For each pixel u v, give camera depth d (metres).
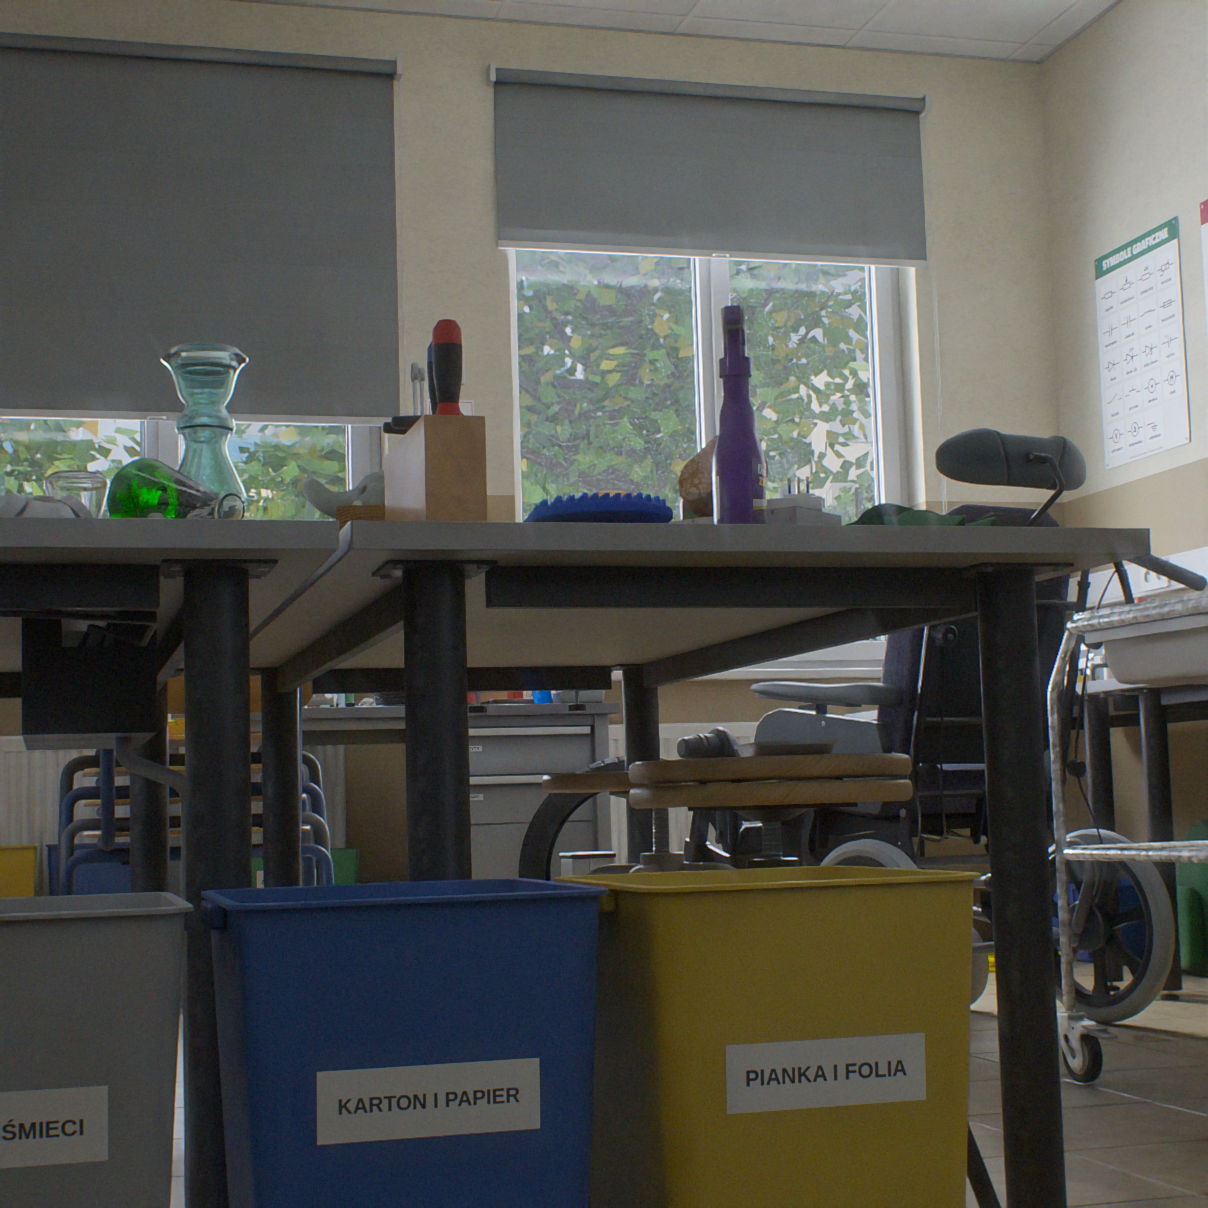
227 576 1.841
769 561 1.961
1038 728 2.049
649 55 6.557
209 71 6.149
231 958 1.459
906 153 6.755
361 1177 1.394
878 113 6.747
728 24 6.514
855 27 6.571
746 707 6.412
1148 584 6.146
